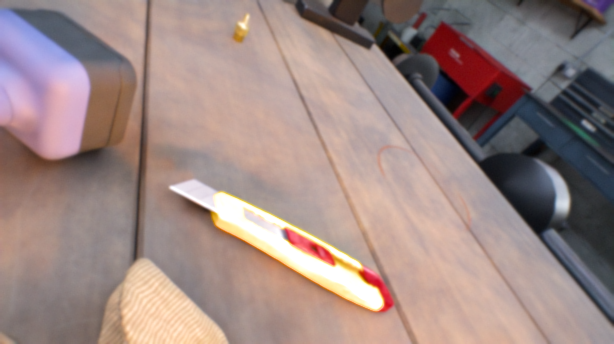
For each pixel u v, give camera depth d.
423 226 0.395
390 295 0.268
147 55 0.358
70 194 0.207
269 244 0.243
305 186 0.333
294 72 0.523
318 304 0.243
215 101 0.357
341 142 0.439
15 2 0.305
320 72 0.582
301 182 0.335
